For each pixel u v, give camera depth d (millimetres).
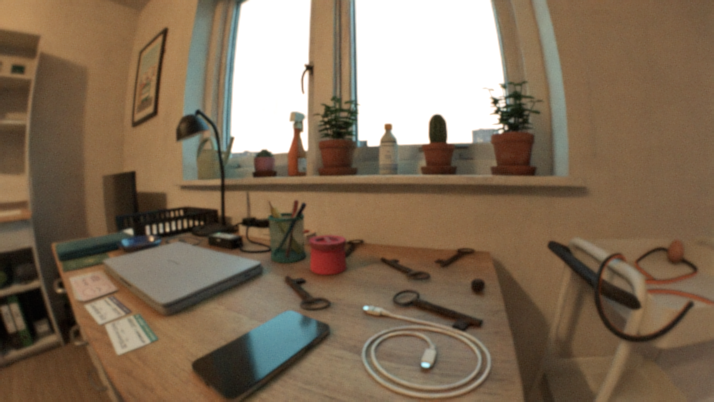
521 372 553
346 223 744
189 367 191
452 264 492
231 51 1172
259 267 459
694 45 259
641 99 378
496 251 579
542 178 484
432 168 634
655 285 252
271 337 249
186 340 233
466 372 194
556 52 473
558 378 432
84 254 436
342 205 745
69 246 425
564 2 429
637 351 394
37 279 750
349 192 732
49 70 879
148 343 211
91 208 1283
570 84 463
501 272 576
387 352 238
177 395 152
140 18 1393
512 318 566
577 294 489
